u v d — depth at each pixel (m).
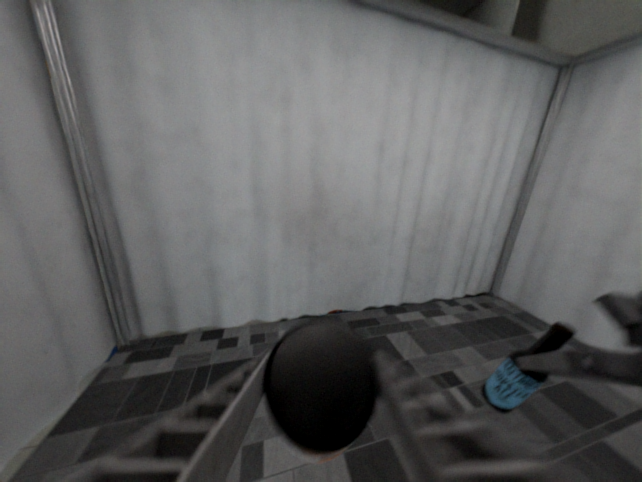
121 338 0.578
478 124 0.738
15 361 0.355
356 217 0.708
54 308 0.429
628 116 0.634
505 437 0.430
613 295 0.284
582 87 0.725
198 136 0.520
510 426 0.450
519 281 0.917
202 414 0.082
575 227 0.740
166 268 0.589
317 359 0.123
